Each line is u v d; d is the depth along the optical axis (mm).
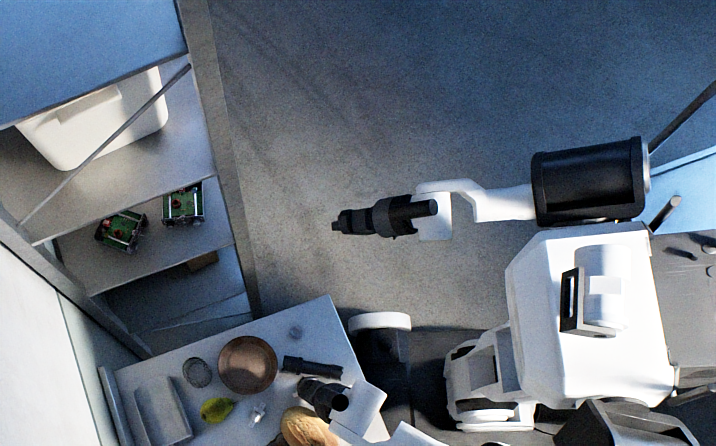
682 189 2198
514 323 1133
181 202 1666
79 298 1657
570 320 924
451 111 2571
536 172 1093
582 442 989
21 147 1371
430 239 1428
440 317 2388
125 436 1637
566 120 2474
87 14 958
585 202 1086
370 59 2694
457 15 2666
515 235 2407
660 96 2427
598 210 1062
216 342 1736
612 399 992
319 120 2672
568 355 1006
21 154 1367
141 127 1278
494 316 2352
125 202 1292
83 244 1707
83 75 933
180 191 1667
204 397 1707
